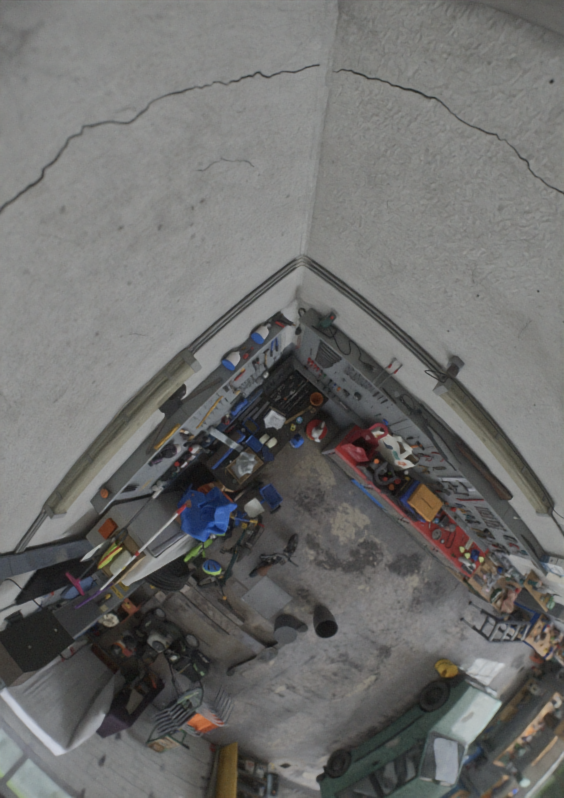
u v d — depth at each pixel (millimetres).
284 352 2796
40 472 951
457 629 2948
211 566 2561
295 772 2125
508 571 2177
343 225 1080
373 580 3238
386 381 1776
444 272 879
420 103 398
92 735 1368
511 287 679
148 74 251
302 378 2964
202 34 215
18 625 837
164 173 523
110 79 215
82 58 146
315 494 3533
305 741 2414
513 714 1965
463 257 759
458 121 376
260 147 646
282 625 2834
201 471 3592
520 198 431
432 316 1111
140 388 1240
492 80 213
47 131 225
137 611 3005
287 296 1791
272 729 2515
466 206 598
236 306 1364
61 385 786
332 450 2960
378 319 1413
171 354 1254
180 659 2589
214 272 1042
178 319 1097
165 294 921
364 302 1392
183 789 1232
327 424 3747
